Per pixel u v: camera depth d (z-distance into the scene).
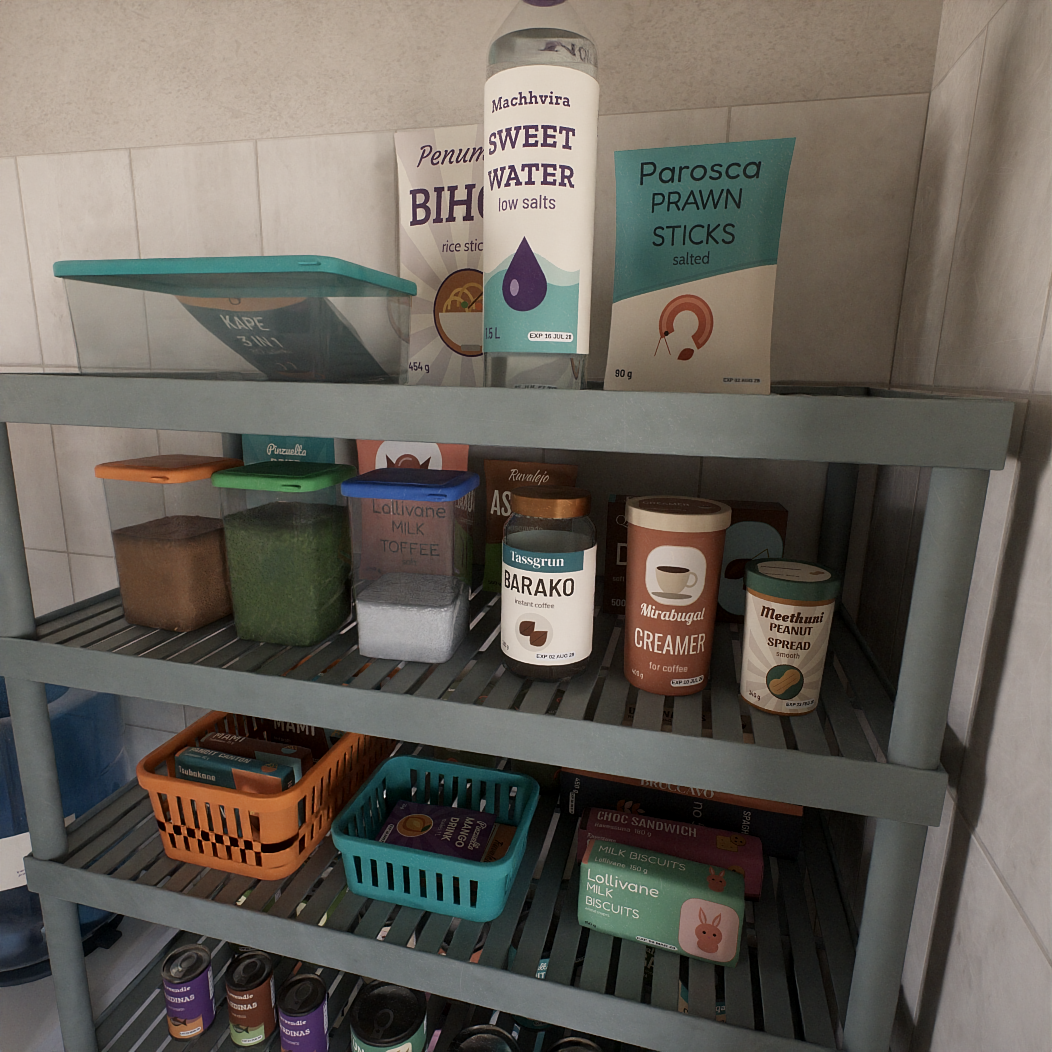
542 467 0.801
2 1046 0.873
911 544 0.664
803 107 0.744
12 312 1.063
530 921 0.666
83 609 0.767
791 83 0.742
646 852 0.655
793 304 0.787
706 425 0.459
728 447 0.458
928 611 0.454
